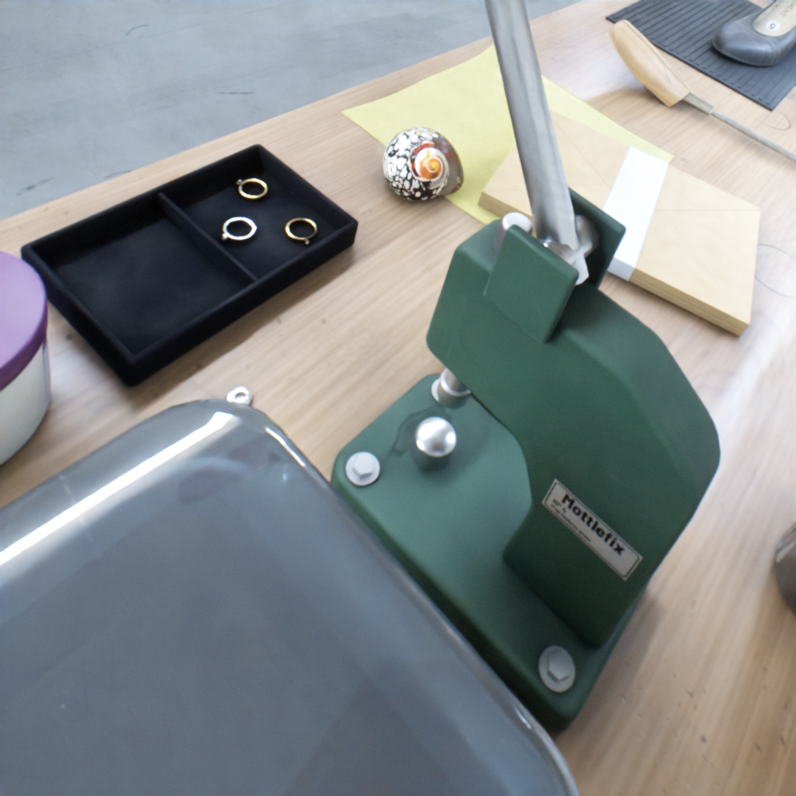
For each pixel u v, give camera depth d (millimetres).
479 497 376
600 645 328
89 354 400
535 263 272
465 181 615
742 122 850
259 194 529
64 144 1731
